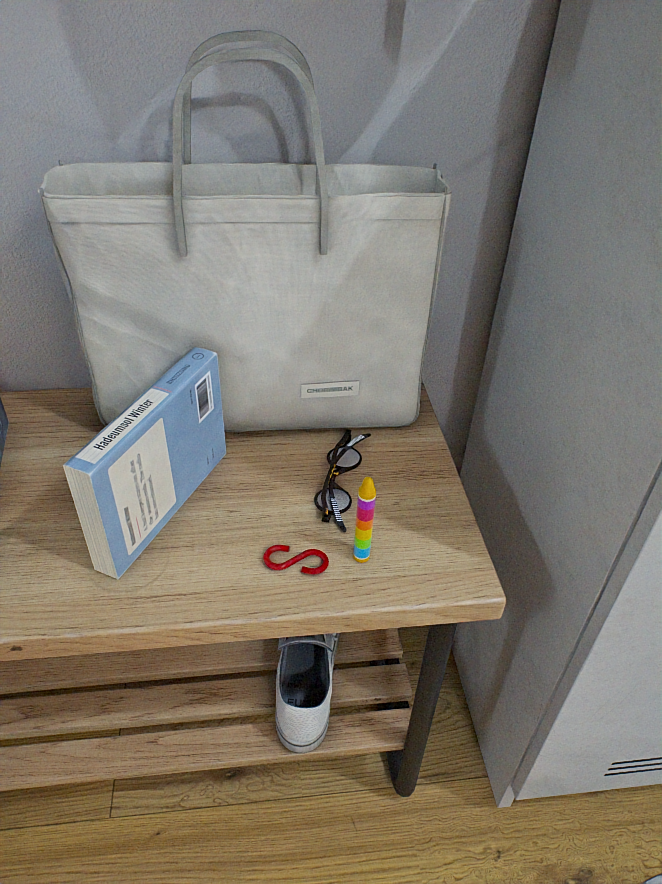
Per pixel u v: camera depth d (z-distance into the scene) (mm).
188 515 657
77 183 636
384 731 822
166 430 599
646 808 902
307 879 829
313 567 613
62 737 954
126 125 643
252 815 883
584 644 631
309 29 609
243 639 583
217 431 692
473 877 836
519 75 654
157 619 567
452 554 628
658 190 478
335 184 654
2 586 588
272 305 645
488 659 900
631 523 537
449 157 697
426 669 683
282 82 634
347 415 737
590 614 616
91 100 626
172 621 566
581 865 849
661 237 477
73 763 784
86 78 614
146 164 634
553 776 798
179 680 1024
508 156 703
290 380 695
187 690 856
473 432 910
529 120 682
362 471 711
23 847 848
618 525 556
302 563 616
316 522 654
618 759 788
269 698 851
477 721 963
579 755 768
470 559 624
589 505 602
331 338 672
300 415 731
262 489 687
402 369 706
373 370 701
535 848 862
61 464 708
